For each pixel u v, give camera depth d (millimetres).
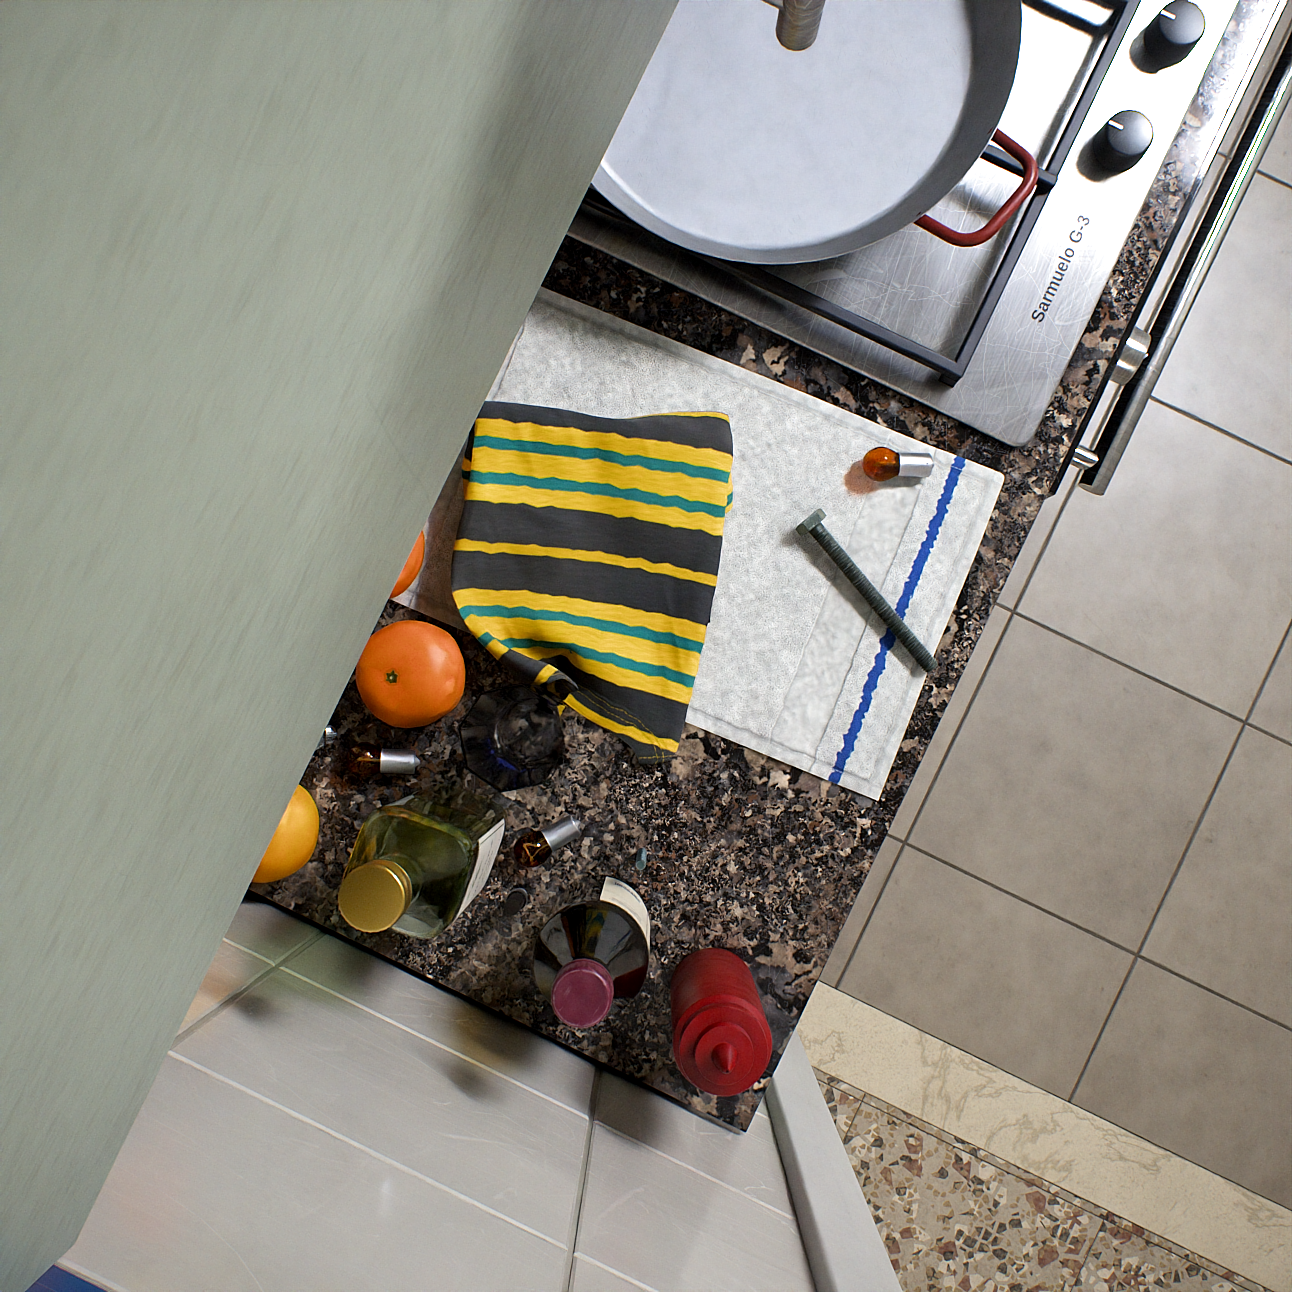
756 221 955
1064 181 997
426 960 987
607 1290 643
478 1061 876
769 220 955
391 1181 648
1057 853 1879
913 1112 1868
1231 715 1886
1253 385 1900
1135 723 1885
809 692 989
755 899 986
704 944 985
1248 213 1909
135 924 337
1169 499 1895
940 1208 1864
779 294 971
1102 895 1877
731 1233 790
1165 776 1882
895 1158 1866
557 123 372
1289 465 1896
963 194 997
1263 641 1887
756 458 996
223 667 310
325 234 251
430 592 994
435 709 952
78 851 275
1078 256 995
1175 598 1891
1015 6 925
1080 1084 1868
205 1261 509
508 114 325
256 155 210
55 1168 370
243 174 209
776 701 989
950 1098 1869
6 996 274
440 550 995
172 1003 413
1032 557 1894
